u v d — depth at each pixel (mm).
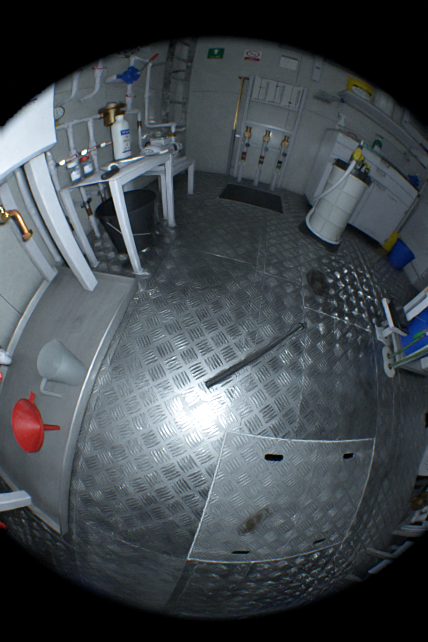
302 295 796
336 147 691
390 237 1194
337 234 967
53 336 569
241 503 398
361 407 567
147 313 675
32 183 185
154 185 1283
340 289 860
